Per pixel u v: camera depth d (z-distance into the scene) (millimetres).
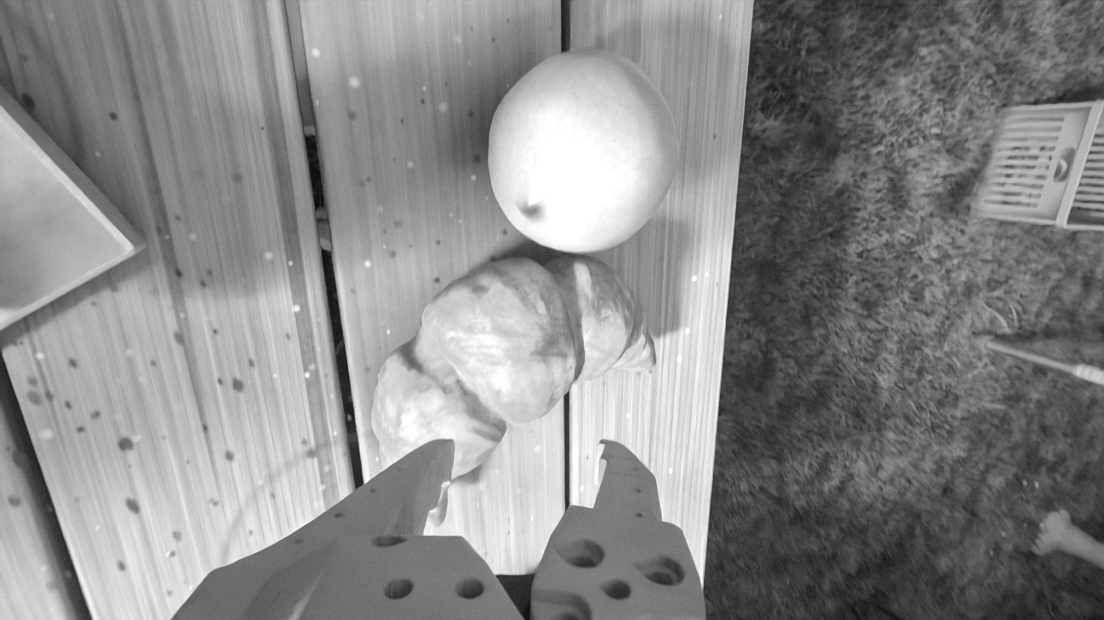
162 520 192
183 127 165
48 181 141
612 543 68
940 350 1834
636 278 252
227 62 165
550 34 204
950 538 2307
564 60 163
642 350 230
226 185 174
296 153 180
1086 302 2220
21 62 146
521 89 161
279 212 182
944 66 1503
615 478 115
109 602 192
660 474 293
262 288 186
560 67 160
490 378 176
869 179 1495
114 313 170
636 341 221
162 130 163
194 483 193
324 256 950
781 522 1713
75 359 169
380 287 202
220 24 162
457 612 56
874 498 1922
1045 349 2153
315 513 216
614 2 212
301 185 183
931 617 2402
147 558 193
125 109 158
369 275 199
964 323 1880
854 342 1645
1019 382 2139
